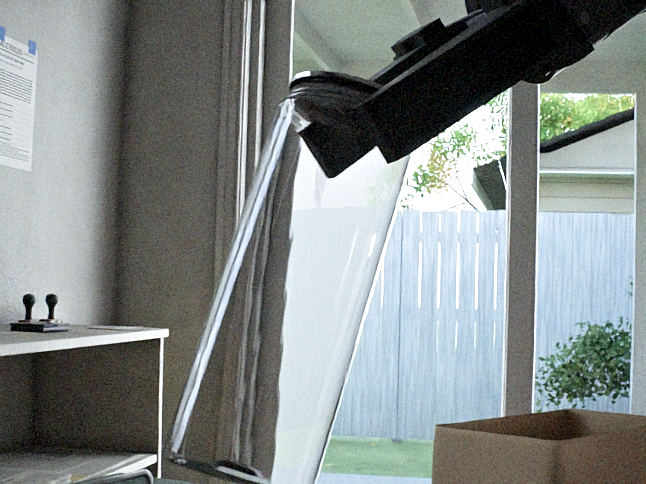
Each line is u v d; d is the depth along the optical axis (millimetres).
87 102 2762
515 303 2849
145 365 2387
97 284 2853
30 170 2447
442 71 423
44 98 2511
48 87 2530
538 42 416
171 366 2946
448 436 1339
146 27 3012
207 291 2940
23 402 2376
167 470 2933
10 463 2141
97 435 2398
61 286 2628
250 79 2998
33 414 2426
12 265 2369
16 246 2387
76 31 2677
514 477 1271
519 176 2865
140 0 3019
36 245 2488
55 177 2584
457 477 1330
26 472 1927
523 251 2853
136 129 3000
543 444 1240
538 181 2864
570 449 1247
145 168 2989
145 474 993
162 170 2980
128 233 2987
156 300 2963
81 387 2411
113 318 2967
